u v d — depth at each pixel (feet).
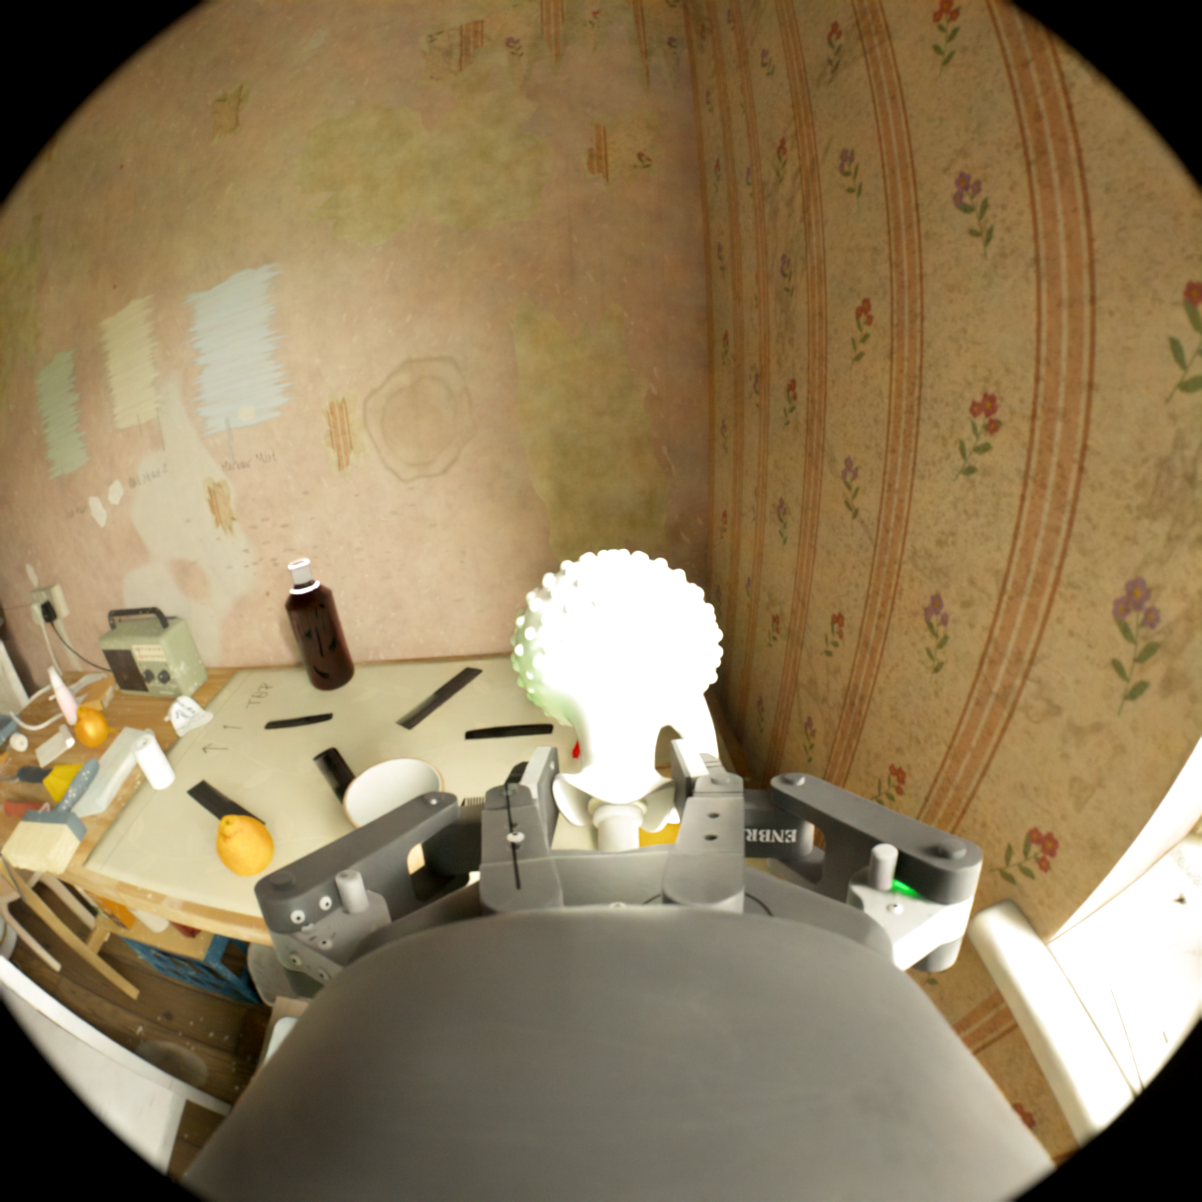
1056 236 0.406
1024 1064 0.429
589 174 1.870
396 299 2.058
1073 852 0.495
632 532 2.698
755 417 1.828
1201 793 0.423
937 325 0.752
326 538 2.543
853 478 1.193
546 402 2.367
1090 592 0.507
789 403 1.510
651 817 0.492
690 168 1.879
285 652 2.817
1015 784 0.657
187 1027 2.143
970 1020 0.618
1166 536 0.361
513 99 1.635
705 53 1.362
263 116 1.421
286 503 2.429
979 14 0.266
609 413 2.418
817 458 1.379
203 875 1.311
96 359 1.818
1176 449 0.324
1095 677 0.497
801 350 1.356
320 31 1.206
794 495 1.575
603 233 2.019
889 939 0.176
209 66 1.118
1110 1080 0.227
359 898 0.242
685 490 2.623
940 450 0.833
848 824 0.282
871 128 0.701
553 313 2.179
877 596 1.137
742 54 1.083
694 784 0.413
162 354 1.929
